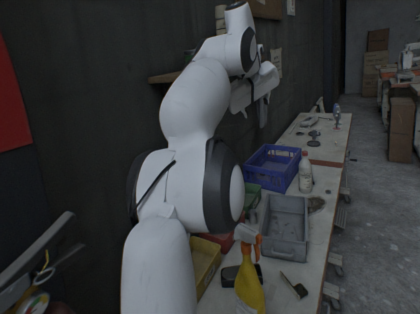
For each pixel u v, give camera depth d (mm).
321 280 869
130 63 822
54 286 503
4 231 438
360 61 7219
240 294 730
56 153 632
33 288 394
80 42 677
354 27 7135
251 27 717
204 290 883
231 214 352
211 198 343
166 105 400
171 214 354
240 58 650
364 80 6858
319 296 818
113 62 767
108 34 750
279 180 1521
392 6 6621
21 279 382
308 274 898
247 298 709
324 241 1033
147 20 881
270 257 990
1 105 423
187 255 338
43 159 607
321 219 1160
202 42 705
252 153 1764
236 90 819
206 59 492
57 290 508
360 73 7278
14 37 558
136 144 853
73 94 665
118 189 796
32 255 391
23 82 570
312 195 1347
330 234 1066
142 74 867
